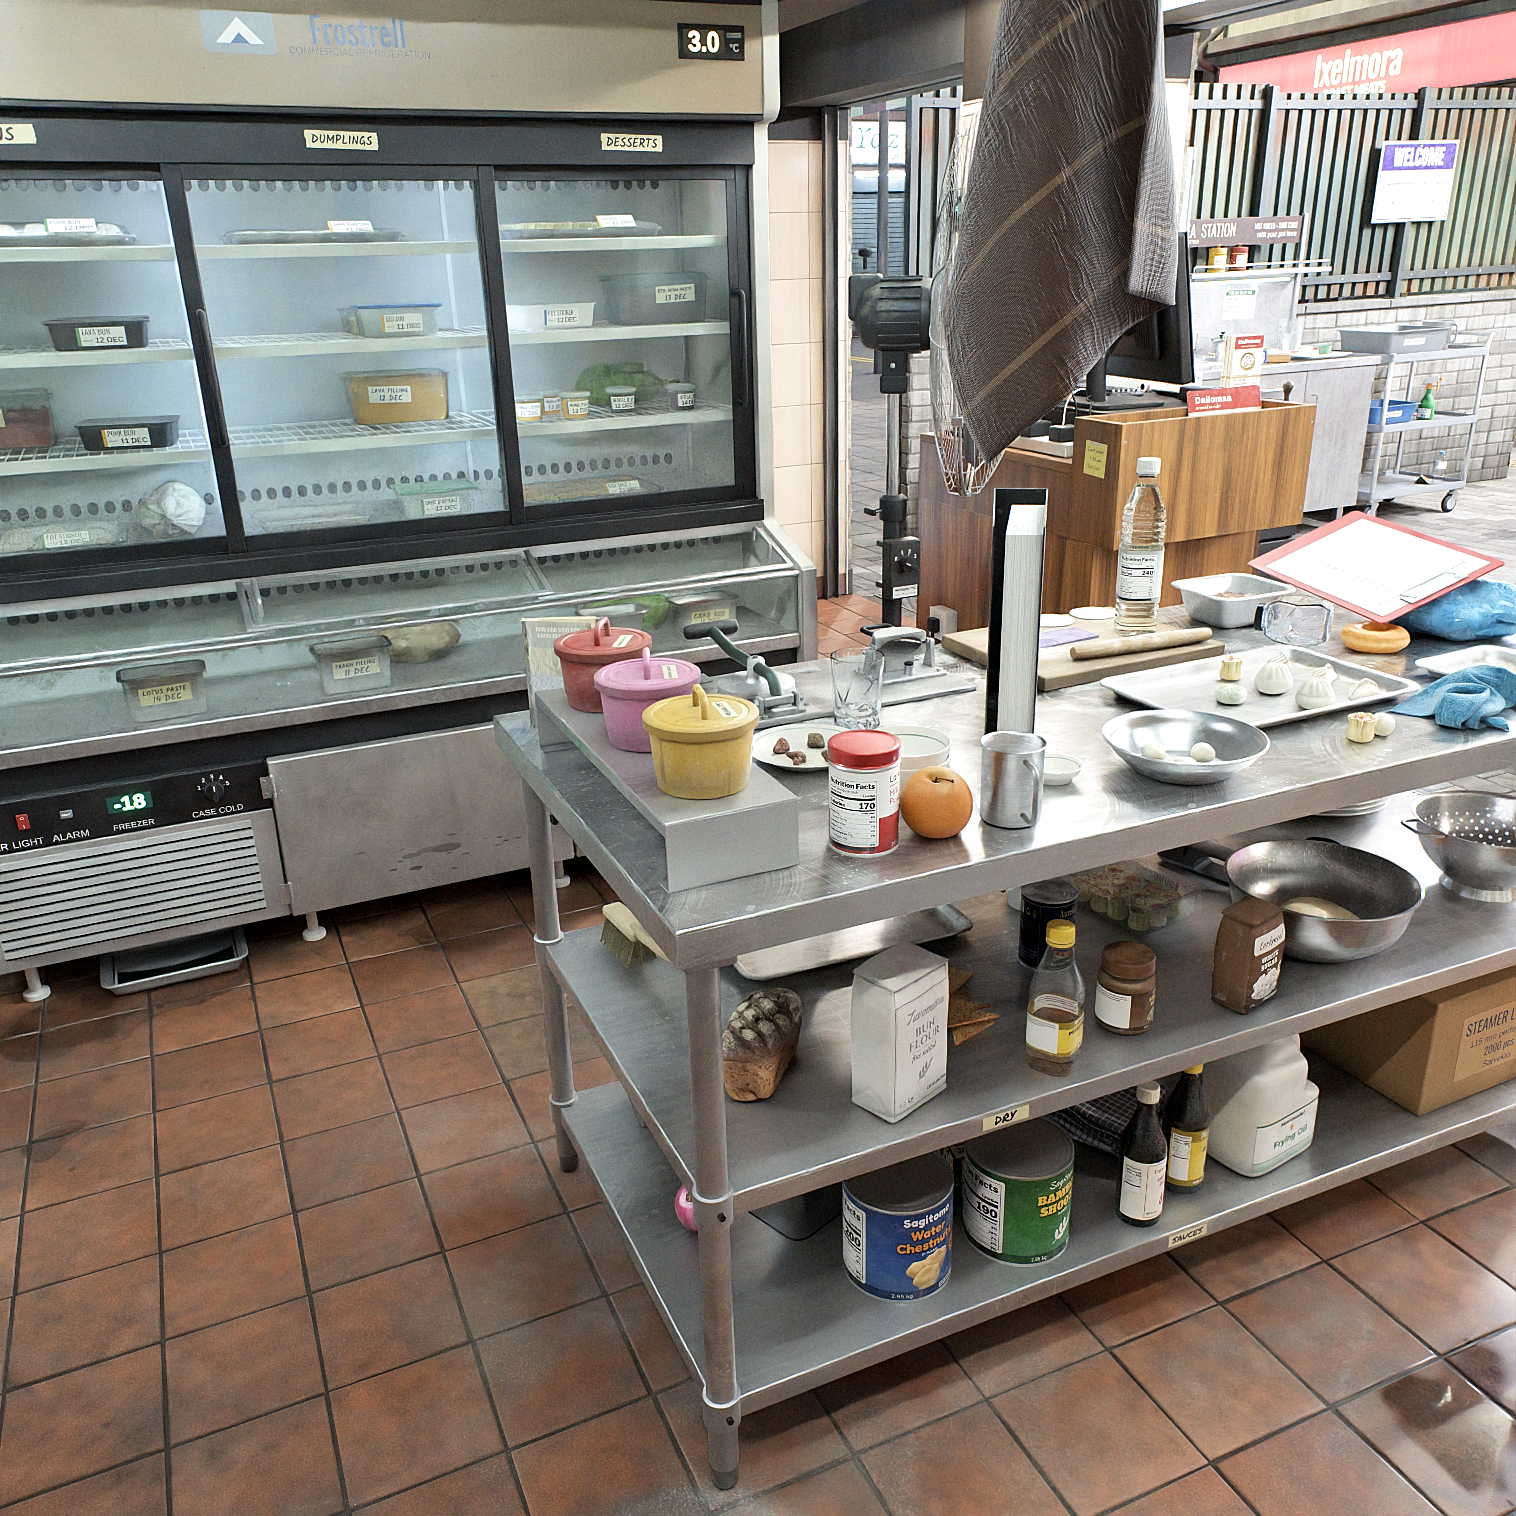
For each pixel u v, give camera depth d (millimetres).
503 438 3094
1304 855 2162
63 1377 1919
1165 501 3024
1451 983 2008
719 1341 1615
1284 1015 1883
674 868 1442
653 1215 1984
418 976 2943
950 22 4143
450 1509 1696
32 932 2796
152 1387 1895
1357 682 2056
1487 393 8015
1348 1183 2223
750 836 1470
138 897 2867
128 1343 1973
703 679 2137
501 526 3146
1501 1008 2164
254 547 2947
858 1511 1677
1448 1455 1736
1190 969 2007
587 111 2887
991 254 1193
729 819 1451
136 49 2527
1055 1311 1974
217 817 2883
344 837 2998
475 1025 2746
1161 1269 2049
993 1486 1704
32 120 2540
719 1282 1584
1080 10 1119
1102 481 3001
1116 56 1138
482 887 3347
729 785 1480
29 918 2790
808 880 1472
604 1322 1977
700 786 1468
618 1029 1894
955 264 1248
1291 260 7239
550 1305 2012
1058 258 1158
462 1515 1688
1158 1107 2104
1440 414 7395
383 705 2954
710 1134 1507
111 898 2839
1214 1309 1972
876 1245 1783
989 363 1218
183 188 2680
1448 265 7708
